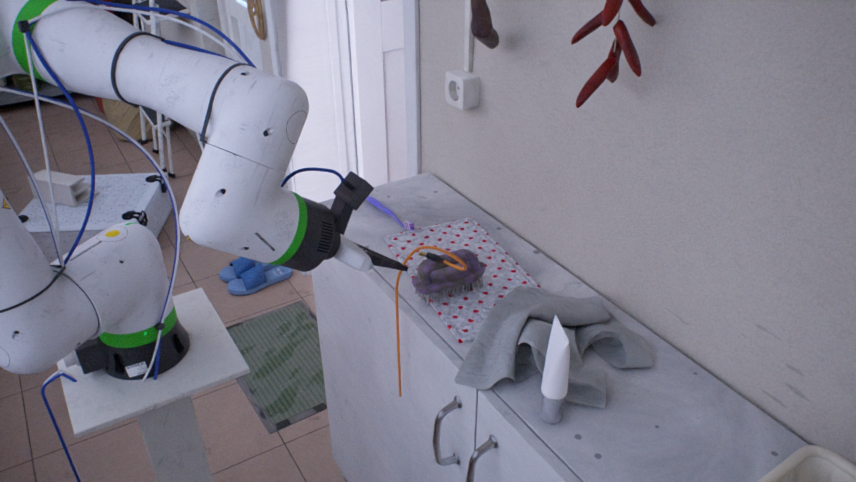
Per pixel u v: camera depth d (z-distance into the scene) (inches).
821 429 36.08
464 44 53.59
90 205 39.64
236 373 48.28
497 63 51.38
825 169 31.93
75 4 36.38
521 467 38.32
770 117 33.59
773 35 32.26
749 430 37.31
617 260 46.14
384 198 60.08
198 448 54.50
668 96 38.59
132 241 44.91
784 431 37.22
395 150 107.63
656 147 40.41
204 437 82.61
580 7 42.46
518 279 49.29
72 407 45.54
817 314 34.41
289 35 91.61
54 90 175.54
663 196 41.03
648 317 45.10
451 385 43.27
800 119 32.29
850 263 32.16
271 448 81.11
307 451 80.69
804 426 36.95
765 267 36.28
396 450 56.15
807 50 31.06
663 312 43.78
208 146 33.38
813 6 30.27
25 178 142.05
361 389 59.58
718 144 36.64
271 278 108.93
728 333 39.69
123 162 148.06
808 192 32.99
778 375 37.49
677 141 38.95
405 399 51.01
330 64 96.59
